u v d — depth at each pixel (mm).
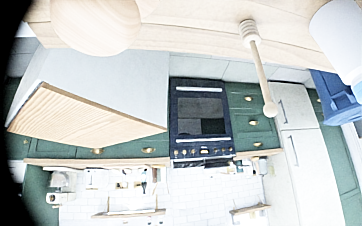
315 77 1597
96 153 1179
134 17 69
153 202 1620
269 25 172
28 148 1009
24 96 431
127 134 887
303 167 1567
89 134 819
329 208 1449
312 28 168
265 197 1958
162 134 1408
